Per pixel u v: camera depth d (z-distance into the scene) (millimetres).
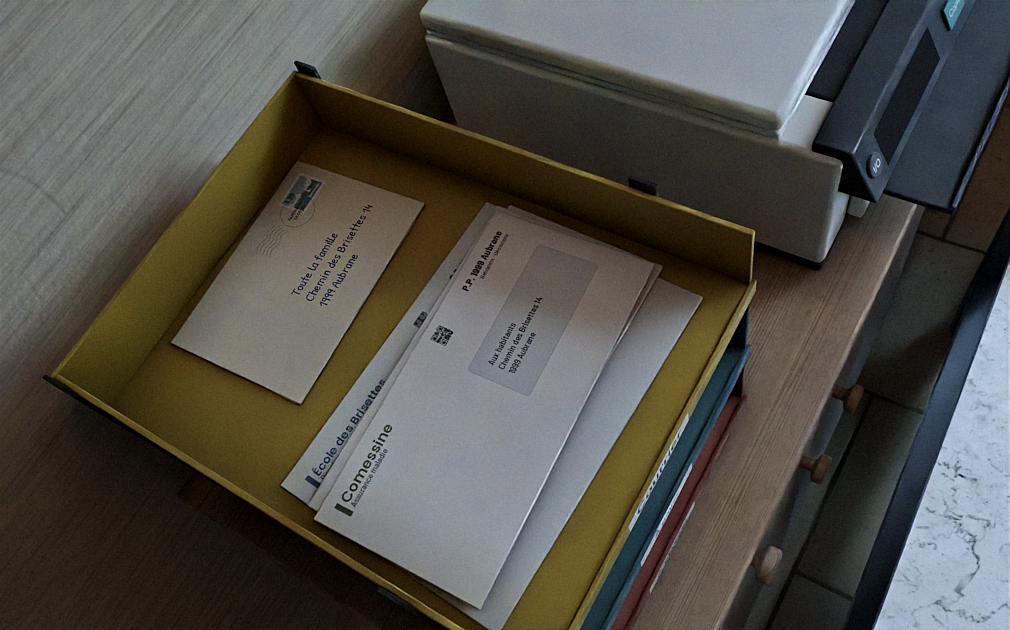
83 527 724
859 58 634
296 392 564
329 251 611
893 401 1521
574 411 511
